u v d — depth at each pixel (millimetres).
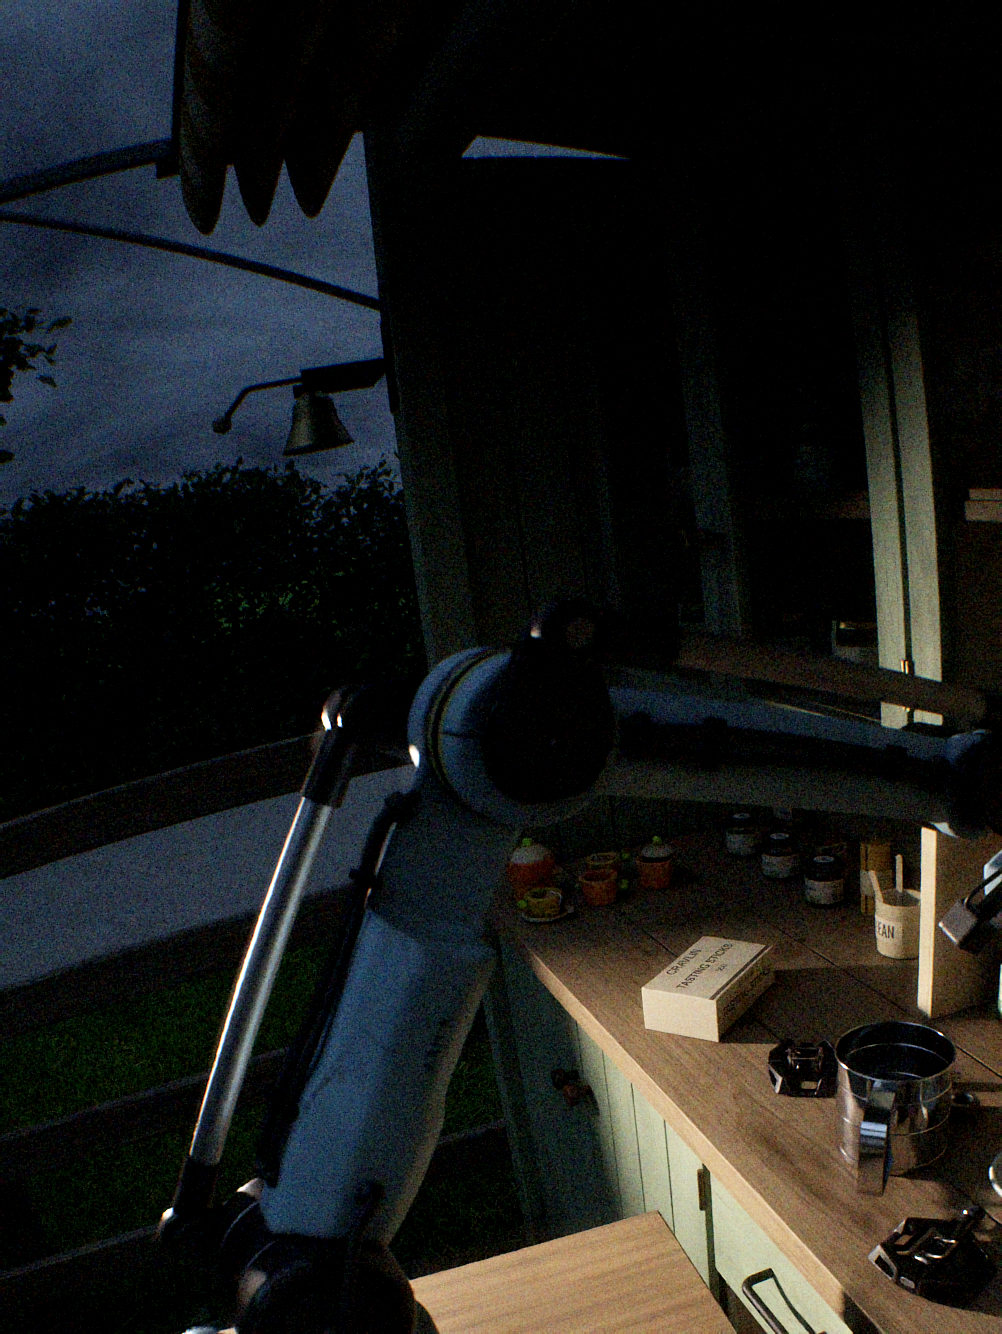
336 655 6883
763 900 1424
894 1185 851
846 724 443
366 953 382
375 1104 391
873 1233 802
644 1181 1288
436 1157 2066
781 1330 899
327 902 1740
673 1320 696
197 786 1555
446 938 413
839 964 1225
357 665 6755
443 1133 2558
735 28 722
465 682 348
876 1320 720
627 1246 769
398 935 377
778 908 1394
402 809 379
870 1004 1130
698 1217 1132
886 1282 752
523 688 334
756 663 357
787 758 417
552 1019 1490
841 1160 890
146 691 6529
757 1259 999
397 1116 397
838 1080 866
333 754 396
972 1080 976
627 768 389
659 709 390
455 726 345
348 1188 397
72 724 6403
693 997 1075
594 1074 1364
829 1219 823
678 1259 750
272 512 6474
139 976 1661
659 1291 723
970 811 477
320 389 1269
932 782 462
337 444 1312
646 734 378
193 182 794
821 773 435
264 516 6345
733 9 672
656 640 333
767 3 647
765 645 359
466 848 405
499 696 337
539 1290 736
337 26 548
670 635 335
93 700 6146
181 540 6230
